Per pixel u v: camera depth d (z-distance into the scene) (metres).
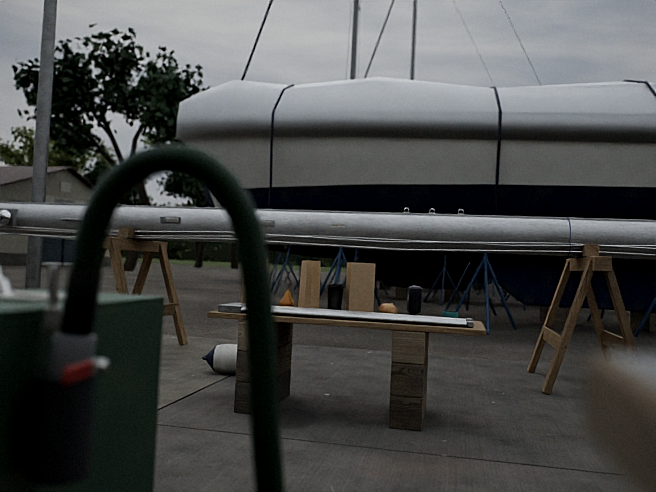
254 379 0.771
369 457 2.200
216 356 3.622
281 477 0.777
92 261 0.793
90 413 0.796
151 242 4.698
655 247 3.737
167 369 3.738
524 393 3.510
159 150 0.776
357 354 4.748
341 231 4.137
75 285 0.787
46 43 5.333
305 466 2.070
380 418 2.775
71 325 0.784
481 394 3.424
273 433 0.771
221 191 0.767
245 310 0.778
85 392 0.784
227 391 3.193
